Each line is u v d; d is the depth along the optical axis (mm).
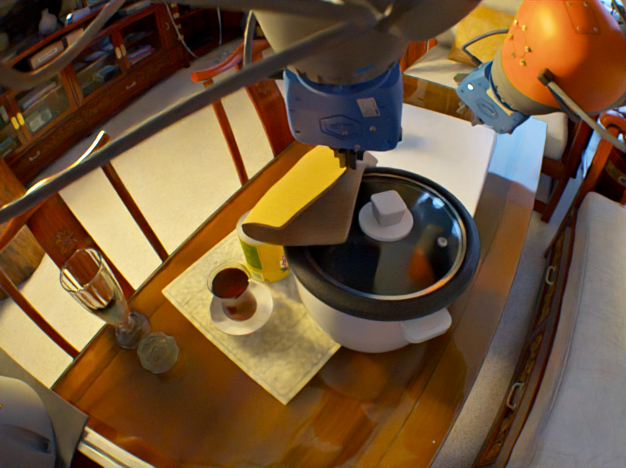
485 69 415
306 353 530
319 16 88
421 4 108
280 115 977
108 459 377
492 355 1046
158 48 2414
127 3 2123
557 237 1178
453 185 733
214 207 1544
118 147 117
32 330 1139
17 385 389
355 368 521
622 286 683
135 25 2303
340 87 262
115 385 499
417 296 385
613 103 250
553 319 813
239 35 2961
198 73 740
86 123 1998
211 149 1826
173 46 2401
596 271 732
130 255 1390
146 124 116
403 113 922
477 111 501
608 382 539
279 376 507
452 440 880
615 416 484
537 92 297
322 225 432
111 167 633
